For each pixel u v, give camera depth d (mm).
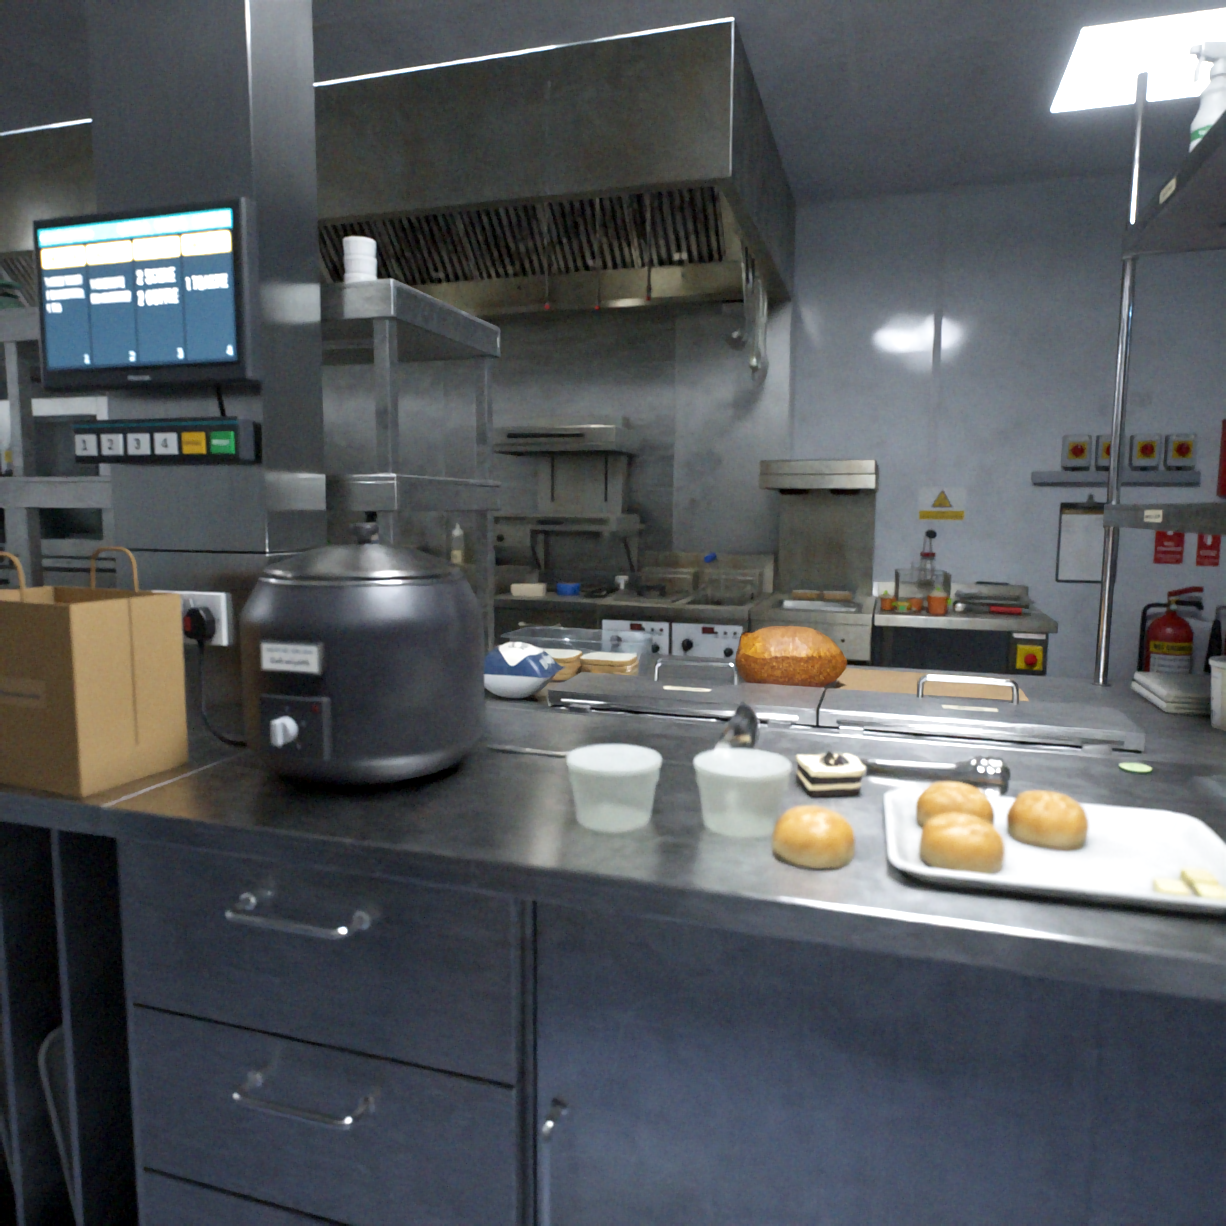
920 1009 887
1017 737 1434
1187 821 1034
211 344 1312
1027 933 801
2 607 1165
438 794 1171
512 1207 1025
